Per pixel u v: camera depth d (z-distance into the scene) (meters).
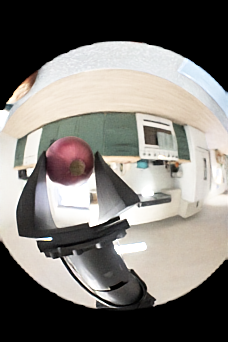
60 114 1.015
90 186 1.815
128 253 1.003
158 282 0.319
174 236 1.206
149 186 1.947
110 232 0.057
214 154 2.320
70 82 0.427
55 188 1.843
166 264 0.607
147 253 0.949
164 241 1.152
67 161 0.076
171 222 1.754
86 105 0.987
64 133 1.149
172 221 1.788
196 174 1.273
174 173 1.705
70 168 0.077
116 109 1.190
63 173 0.077
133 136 1.267
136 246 1.124
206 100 0.069
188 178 1.490
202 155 1.294
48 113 0.841
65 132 1.150
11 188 0.851
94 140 1.210
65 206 1.887
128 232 1.624
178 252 0.757
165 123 1.275
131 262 0.798
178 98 0.677
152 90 0.680
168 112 1.108
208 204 2.005
